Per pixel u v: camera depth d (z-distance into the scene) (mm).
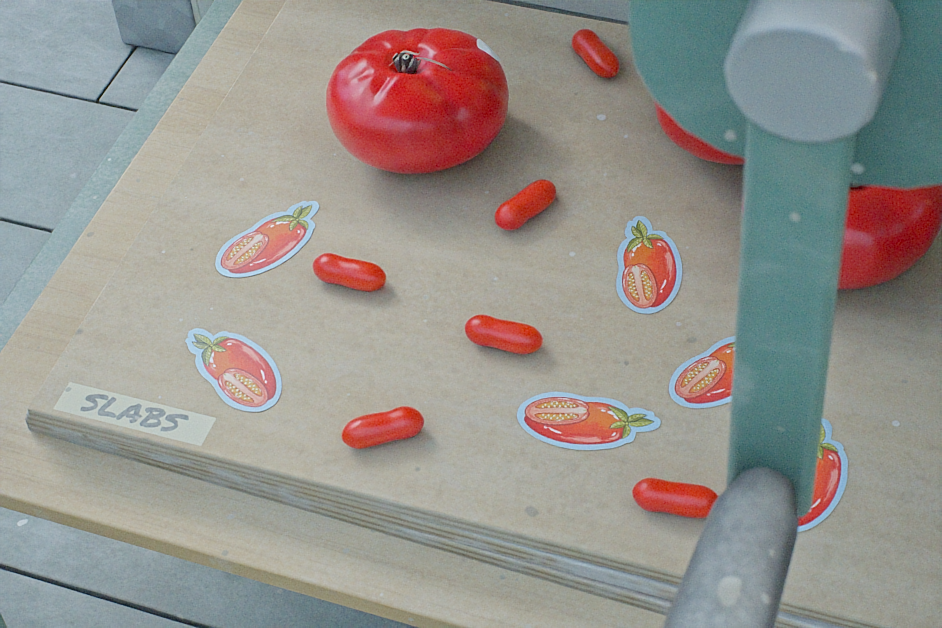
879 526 966
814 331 548
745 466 606
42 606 1257
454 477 1005
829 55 470
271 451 1024
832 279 532
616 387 1038
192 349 1076
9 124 1579
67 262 1180
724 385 1033
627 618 982
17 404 1106
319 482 1009
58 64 1626
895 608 933
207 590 1257
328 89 1138
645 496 970
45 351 1132
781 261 532
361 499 1006
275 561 1020
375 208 1142
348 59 1139
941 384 1024
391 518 1011
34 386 1114
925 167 526
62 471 1071
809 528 967
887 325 1054
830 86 477
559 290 1088
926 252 1088
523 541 982
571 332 1066
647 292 1082
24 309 1177
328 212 1143
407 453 1017
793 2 474
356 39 1248
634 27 527
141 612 1249
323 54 1240
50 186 1526
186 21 1587
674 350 1052
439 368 1055
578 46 1210
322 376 1057
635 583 972
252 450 1026
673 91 539
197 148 1188
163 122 1260
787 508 590
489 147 1171
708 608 561
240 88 1223
